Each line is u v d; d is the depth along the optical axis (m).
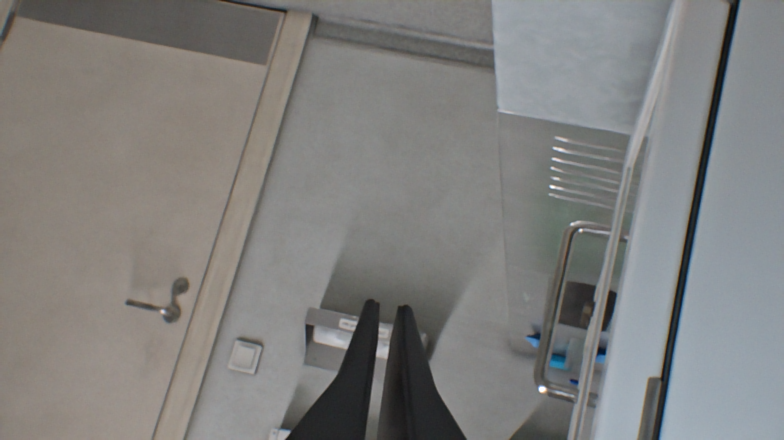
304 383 2.780
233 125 3.037
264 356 2.817
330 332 2.713
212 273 2.894
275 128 2.997
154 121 3.075
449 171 2.909
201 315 2.863
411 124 2.968
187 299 2.892
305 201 2.939
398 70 3.025
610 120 1.054
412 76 3.014
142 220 2.983
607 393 0.554
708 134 0.598
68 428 2.825
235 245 2.904
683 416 0.545
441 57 3.015
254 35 3.118
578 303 2.213
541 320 2.225
